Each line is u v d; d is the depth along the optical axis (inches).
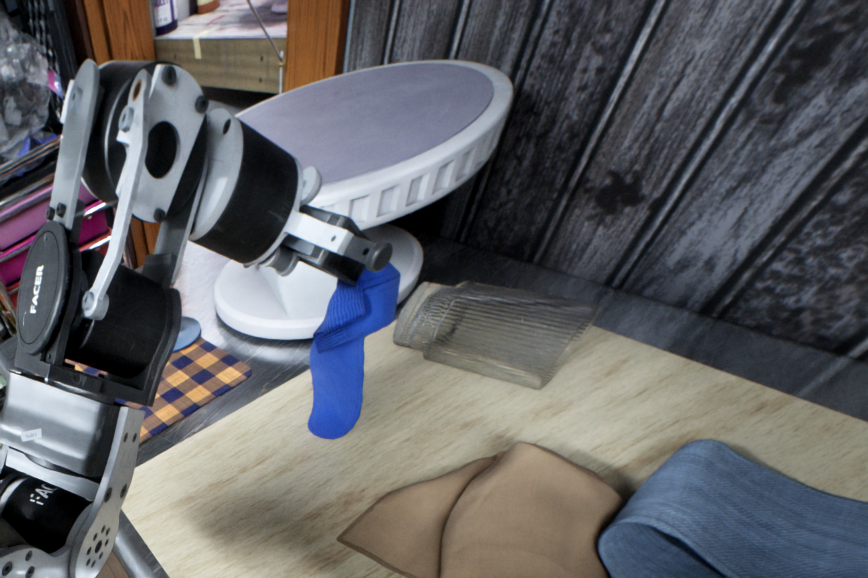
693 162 14.85
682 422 13.93
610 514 12.14
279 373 20.16
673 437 13.75
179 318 9.73
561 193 18.18
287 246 10.83
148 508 17.92
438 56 19.39
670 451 13.55
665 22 13.96
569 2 15.47
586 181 17.35
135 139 7.17
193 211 9.35
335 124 17.52
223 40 36.34
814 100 12.49
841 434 12.53
